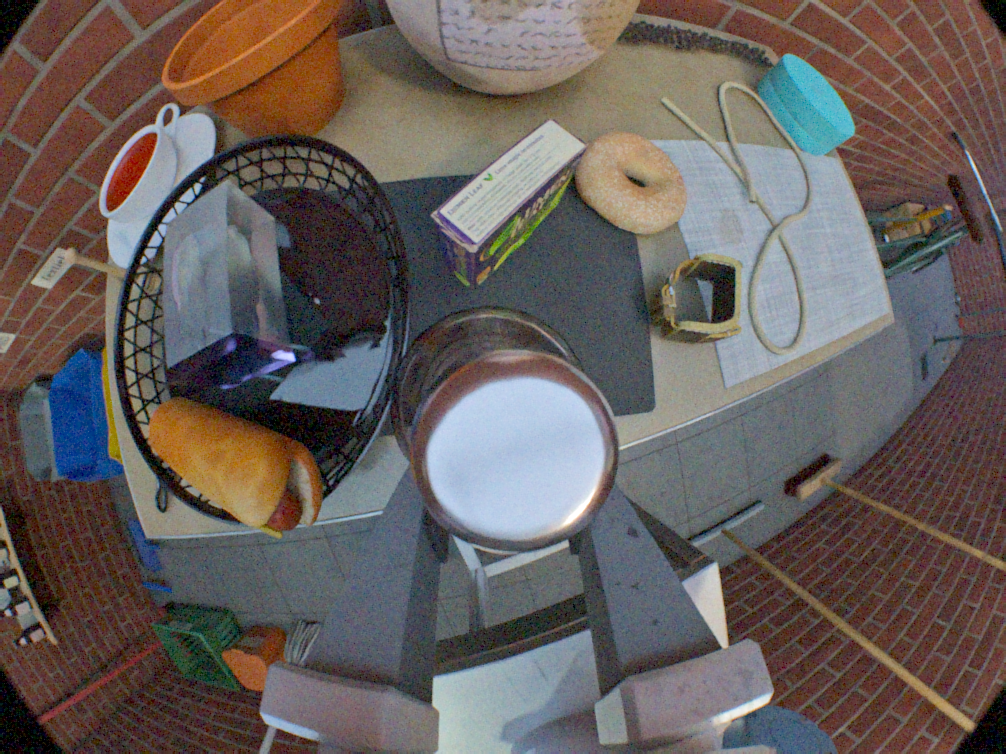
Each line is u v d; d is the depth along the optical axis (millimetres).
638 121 251
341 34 238
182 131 202
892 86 271
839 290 264
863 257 273
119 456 488
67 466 467
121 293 159
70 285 310
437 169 234
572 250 235
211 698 604
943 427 932
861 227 276
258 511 119
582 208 237
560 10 120
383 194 177
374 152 231
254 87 139
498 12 122
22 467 354
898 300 1319
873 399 1244
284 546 986
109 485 889
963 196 247
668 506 1107
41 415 520
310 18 118
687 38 259
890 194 1011
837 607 596
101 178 204
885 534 715
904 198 1068
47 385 473
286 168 203
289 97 168
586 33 141
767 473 1152
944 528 476
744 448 1145
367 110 232
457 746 196
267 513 122
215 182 187
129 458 196
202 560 938
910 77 209
